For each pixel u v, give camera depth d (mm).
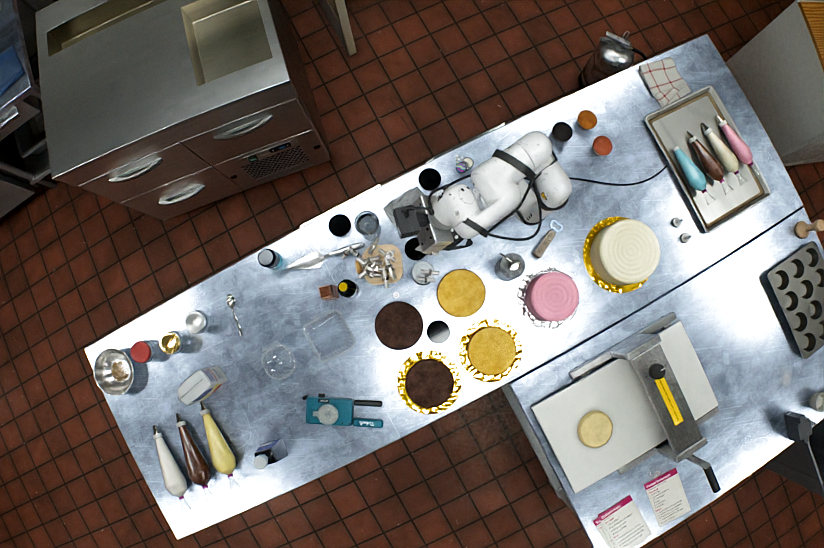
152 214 2446
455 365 1737
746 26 2783
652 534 1687
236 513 1700
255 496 1705
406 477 2586
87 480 2580
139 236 2689
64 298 2663
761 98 2483
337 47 2768
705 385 1668
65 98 1700
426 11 2784
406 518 2568
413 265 1767
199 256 2679
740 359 1735
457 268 1765
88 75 1706
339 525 2565
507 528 2561
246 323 1753
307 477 1711
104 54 1712
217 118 1776
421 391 1693
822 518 2539
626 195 1784
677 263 1764
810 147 2281
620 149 1797
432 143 2721
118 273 2673
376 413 1728
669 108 1795
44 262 2680
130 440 1720
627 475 1706
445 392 1692
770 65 2336
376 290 1761
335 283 1763
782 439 1709
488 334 1707
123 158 1778
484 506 2572
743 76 2591
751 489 2563
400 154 2717
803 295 1749
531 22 2777
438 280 1762
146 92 1697
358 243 1760
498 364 1699
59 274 2674
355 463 2592
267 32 1711
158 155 1872
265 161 2341
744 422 1717
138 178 1993
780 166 1793
